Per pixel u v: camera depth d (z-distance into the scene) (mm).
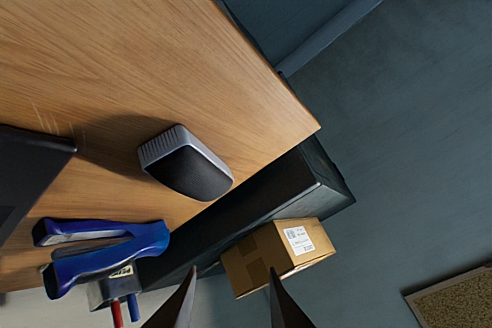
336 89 1145
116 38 184
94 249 359
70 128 232
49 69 184
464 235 854
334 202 688
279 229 566
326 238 724
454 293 828
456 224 868
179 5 183
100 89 212
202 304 840
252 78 271
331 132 1126
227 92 274
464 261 843
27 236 348
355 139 1072
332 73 1165
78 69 192
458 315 815
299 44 1253
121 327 453
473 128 886
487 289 792
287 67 1271
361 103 1082
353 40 1141
